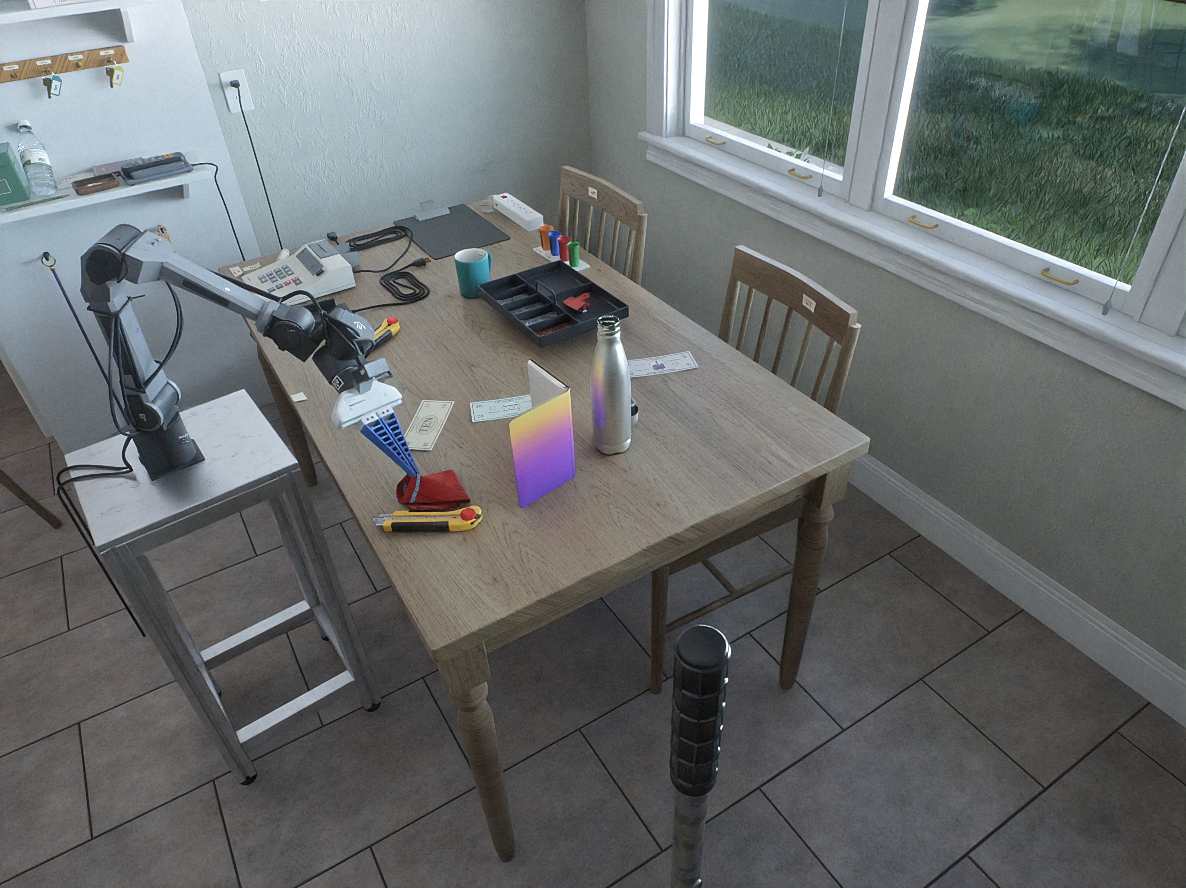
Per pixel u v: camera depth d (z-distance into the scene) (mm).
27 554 2369
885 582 2143
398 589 1193
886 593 2113
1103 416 1693
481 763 1353
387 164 2721
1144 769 1696
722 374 1612
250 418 1551
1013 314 1773
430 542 1268
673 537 1261
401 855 1624
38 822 1708
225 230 2557
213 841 1662
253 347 2805
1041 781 1687
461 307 1886
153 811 1719
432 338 1777
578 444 1451
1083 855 1563
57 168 2235
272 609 2160
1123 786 1669
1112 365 1619
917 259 1912
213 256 2578
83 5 1921
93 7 1933
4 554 2373
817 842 1609
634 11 2572
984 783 1689
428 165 2798
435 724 1861
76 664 2040
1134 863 1546
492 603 1163
